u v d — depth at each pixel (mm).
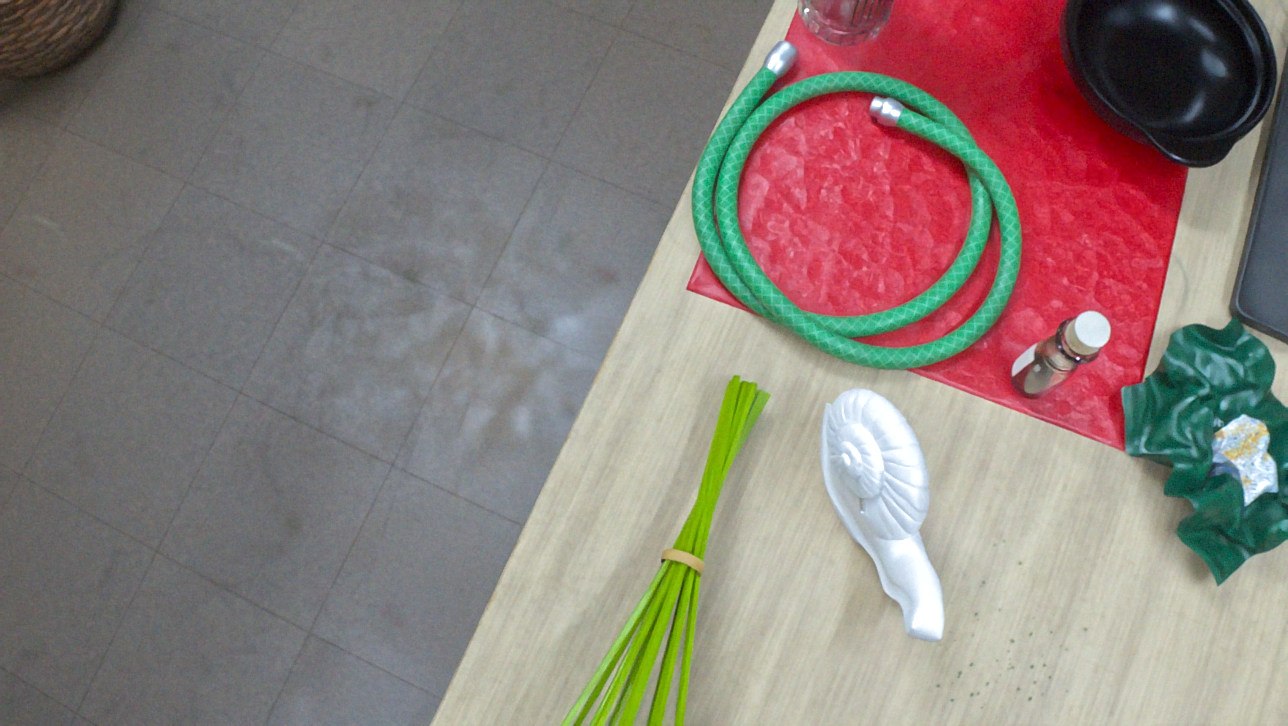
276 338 1831
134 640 1688
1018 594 796
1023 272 869
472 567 1718
